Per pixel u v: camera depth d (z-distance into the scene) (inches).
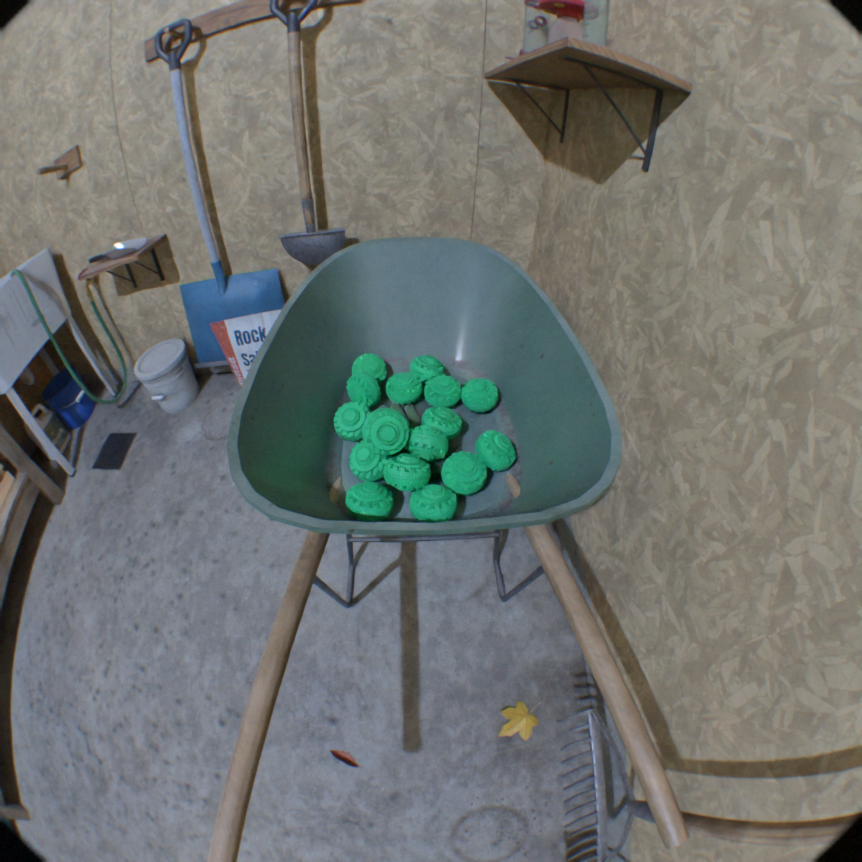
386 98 28.58
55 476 39.94
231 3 14.56
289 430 23.87
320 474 25.36
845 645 4.92
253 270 43.97
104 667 23.23
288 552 36.92
